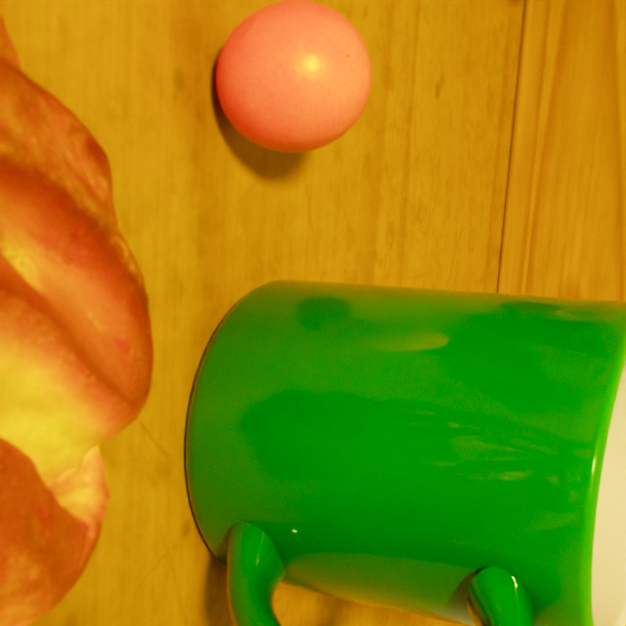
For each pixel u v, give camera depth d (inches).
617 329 8.08
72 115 5.23
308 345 8.63
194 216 8.64
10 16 6.55
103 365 5.45
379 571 8.64
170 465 8.84
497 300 8.75
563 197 15.56
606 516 10.54
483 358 8.13
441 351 8.26
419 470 8.07
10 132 4.58
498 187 15.54
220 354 8.82
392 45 11.57
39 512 4.93
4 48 5.28
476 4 13.68
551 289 15.82
